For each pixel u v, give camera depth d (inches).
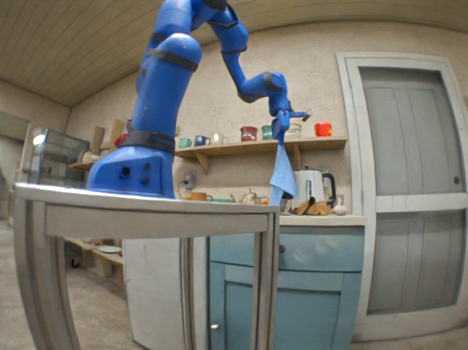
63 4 34.21
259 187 54.49
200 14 20.89
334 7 47.54
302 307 26.35
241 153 56.29
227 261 30.88
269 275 16.17
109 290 62.79
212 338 29.71
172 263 34.22
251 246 29.98
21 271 4.68
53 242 14.14
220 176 58.73
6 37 32.25
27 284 4.75
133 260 37.66
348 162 47.69
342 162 48.20
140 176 14.26
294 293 27.11
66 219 6.74
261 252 16.98
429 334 31.70
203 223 12.16
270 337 15.78
